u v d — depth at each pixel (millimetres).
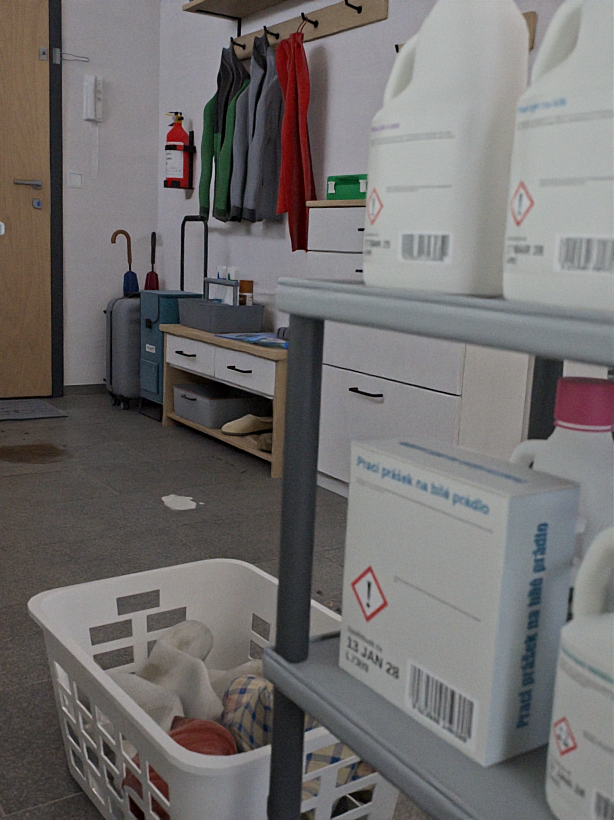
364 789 1199
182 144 4288
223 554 2426
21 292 4434
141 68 4576
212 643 1558
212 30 4123
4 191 4306
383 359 2747
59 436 3742
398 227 702
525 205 591
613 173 530
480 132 648
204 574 1594
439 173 665
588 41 541
